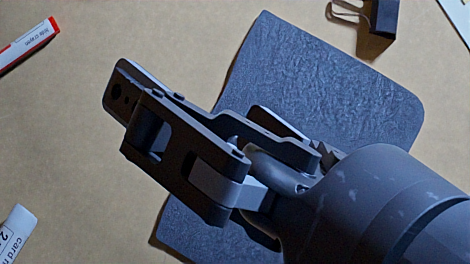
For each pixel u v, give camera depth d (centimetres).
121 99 56.3
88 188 93.2
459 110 97.4
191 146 51.1
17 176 92.9
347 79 96.9
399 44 98.2
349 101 96.5
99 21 96.4
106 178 93.5
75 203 92.9
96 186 93.3
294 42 97.2
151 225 93.0
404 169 51.4
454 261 46.8
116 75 56.9
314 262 50.3
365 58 97.7
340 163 51.7
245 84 96.0
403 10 99.0
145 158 52.2
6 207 92.3
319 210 50.8
